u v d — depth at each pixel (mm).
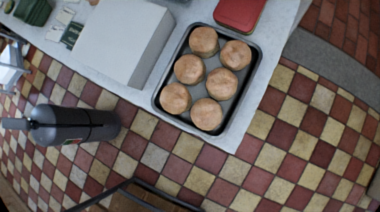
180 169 1250
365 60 1120
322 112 1151
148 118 1316
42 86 1502
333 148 1110
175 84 456
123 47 443
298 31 1222
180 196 1232
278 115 1193
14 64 1385
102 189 1320
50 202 1389
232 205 1176
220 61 479
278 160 1164
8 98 1599
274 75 1220
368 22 1128
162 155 1277
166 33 491
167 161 1268
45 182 1413
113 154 1330
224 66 488
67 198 1361
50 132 745
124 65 438
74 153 1382
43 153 1438
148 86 515
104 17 462
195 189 1223
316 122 1148
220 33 483
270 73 472
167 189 1249
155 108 486
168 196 1216
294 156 1150
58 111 808
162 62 516
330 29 1187
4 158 1553
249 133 1212
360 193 1017
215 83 438
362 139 1072
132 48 439
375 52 1102
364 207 988
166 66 513
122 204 1022
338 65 1155
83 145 1375
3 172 1547
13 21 670
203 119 436
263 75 473
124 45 443
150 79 516
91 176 1342
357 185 1034
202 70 450
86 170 1352
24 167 1475
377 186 901
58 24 595
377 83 1083
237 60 439
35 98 1506
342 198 1047
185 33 494
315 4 1217
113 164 1326
